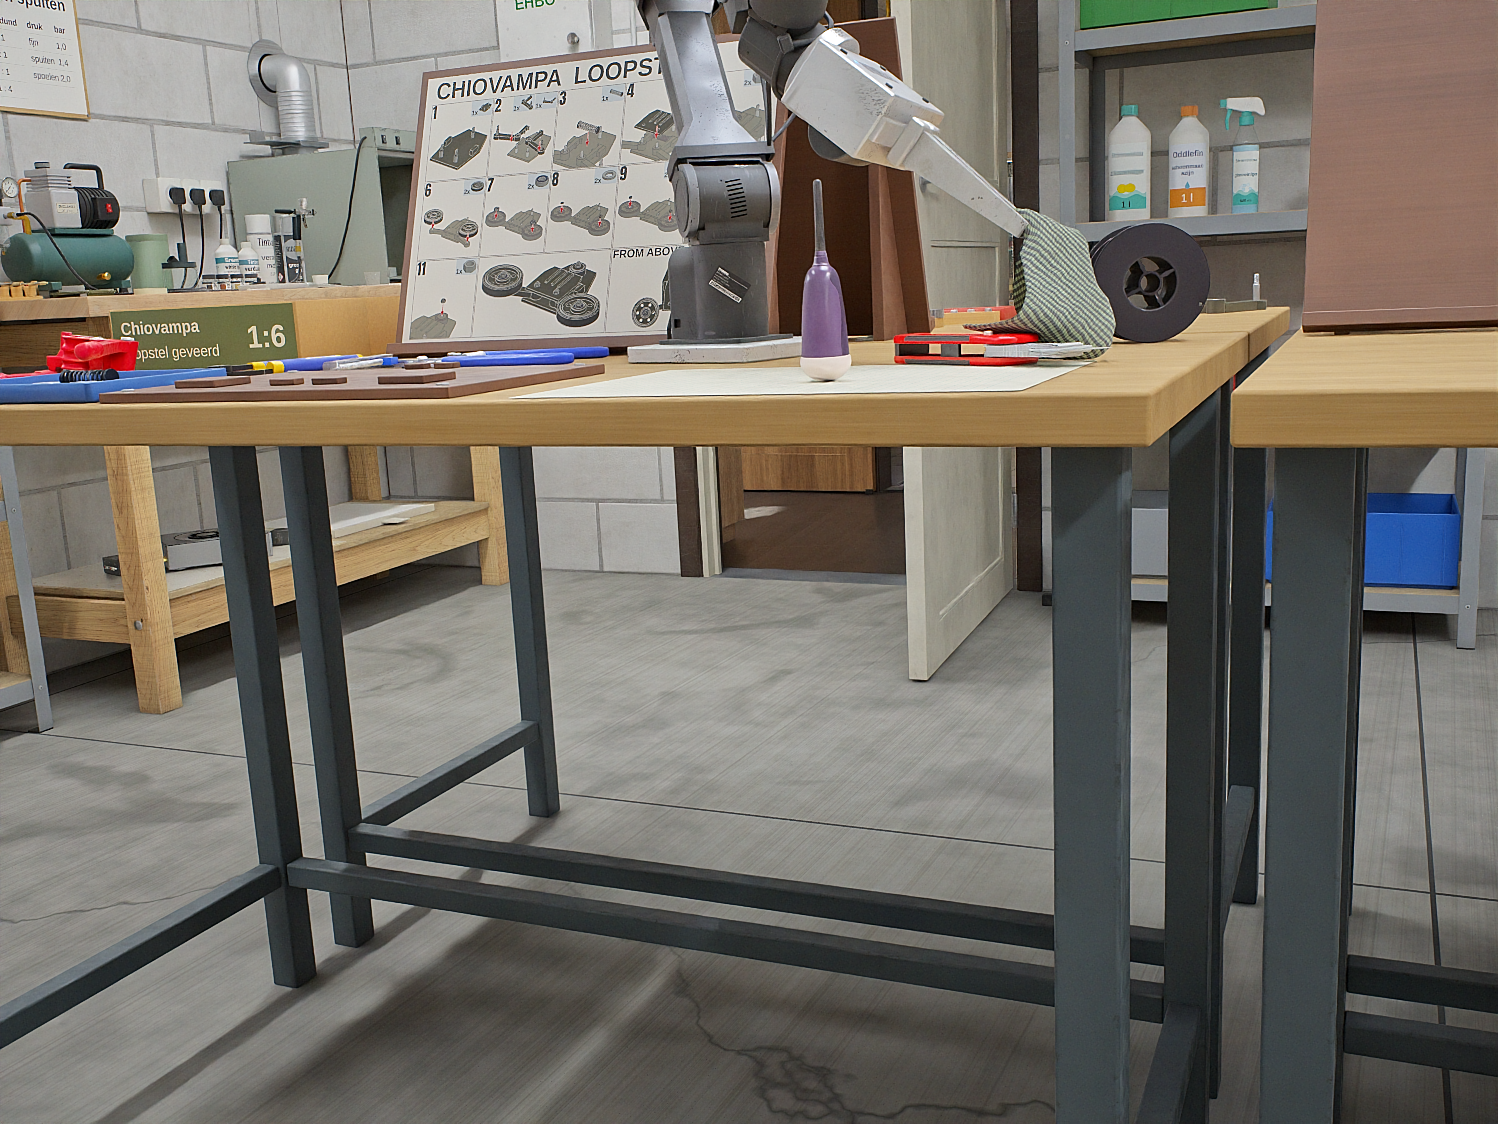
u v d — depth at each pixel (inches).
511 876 85.48
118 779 106.78
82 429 42.30
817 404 32.85
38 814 100.15
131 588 121.59
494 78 60.70
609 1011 68.98
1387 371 31.79
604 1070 63.81
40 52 135.03
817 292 35.86
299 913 72.69
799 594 157.50
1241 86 135.72
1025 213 40.12
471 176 60.60
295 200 153.84
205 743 114.51
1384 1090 59.34
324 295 136.88
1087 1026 34.51
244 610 69.05
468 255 60.20
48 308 113.75
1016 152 144.66
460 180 60.81
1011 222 39.95
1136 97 139.63
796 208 59.52
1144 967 70.66
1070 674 32.94
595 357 55.09
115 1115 62.19
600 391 37.27
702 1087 62.08
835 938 60.64
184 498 153.76
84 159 140.42
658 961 73.82
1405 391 27.90
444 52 169.41
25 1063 66.89
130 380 44.67
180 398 41.57
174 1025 69.74
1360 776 94.78
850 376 38.17
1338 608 30.31
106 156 142.82
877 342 57.38
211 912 67.39
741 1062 63.90
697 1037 66.21
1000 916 61.92
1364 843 84.07
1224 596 55.04
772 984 70.82
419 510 161.18
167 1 149.17
